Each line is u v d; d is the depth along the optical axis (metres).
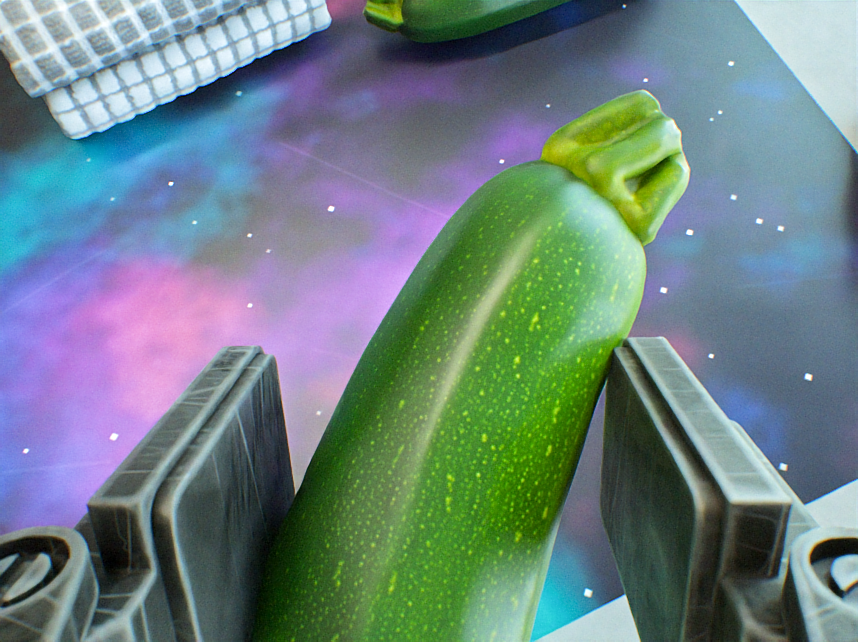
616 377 0.088
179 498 0.063
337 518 0.082
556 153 0.099
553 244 0.086
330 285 0.292
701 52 0.330
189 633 0.066
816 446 0.263
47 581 0.056
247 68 0.334
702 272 0.290
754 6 0.340
